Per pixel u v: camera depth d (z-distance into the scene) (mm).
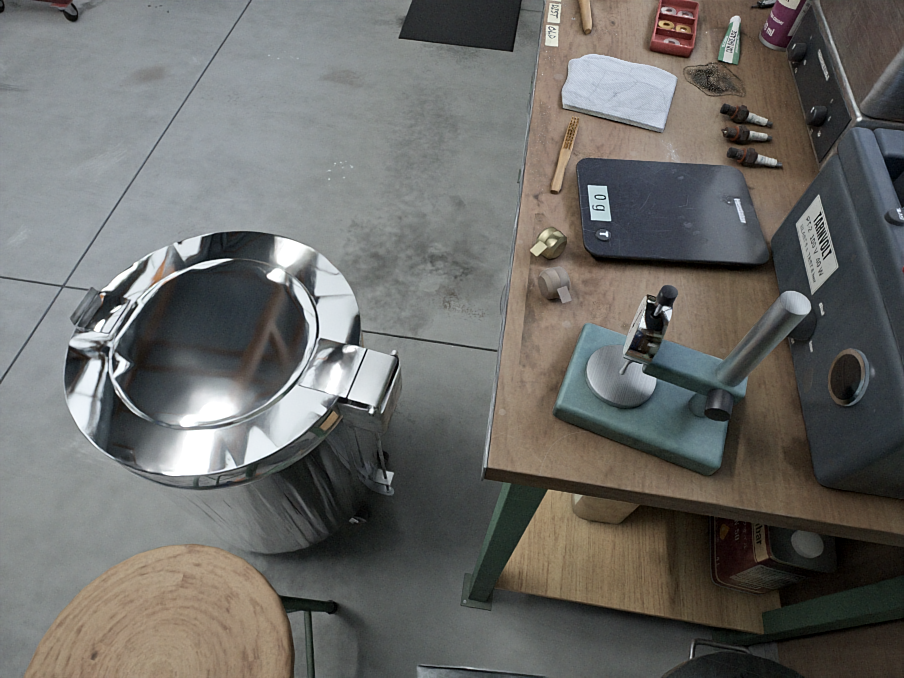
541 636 1256
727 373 485
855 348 508
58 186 1947
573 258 687
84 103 2186
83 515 1367
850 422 500
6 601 1263
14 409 1507
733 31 934
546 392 589
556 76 882
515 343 620
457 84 2315
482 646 1242
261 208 1919
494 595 1298
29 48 2365
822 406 544
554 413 566
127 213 1890
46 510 1371
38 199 1912
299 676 1203
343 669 1212
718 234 690
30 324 1649
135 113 2163
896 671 843
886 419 457
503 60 2413
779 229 679
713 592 1127
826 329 556
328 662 1218
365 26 2522
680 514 1207
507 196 1981
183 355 889
